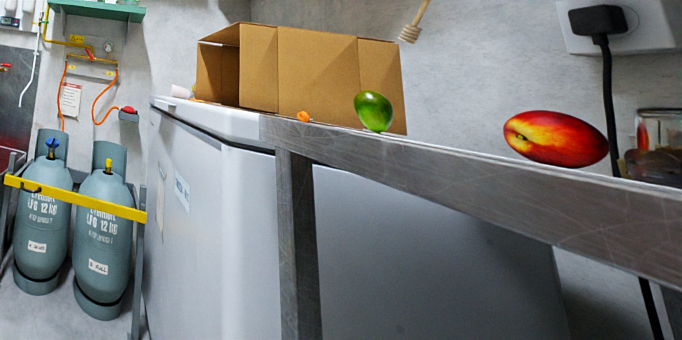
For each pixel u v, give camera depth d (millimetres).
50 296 1109
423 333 389
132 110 1381
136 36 1563
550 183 154
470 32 560
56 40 1647
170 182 864
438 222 412
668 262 120
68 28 1650
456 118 571
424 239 411
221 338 450
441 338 385
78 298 1100
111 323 1034
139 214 1017
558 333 366
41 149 1387
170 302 752
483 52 538
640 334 362
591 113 412
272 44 633
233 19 1487
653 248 124
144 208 1031
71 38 1611
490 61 527
